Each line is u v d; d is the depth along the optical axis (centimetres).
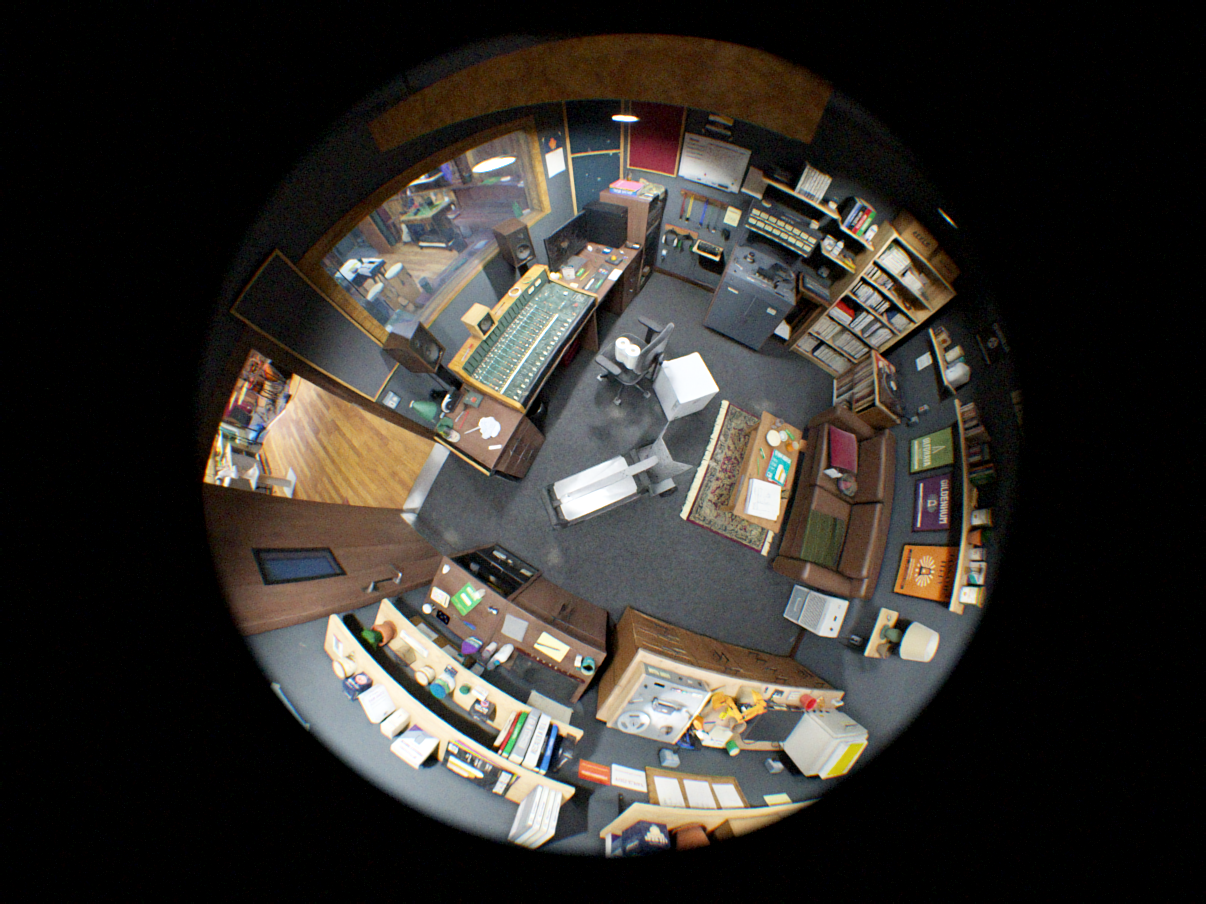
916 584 85.6
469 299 178.8
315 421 255.6
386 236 359.2
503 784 34.9
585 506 147.5
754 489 176.9
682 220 226.1
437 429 166.2
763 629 181.2
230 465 144.4
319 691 29.2
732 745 81.5
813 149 89.6
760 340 245.7
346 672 41.6
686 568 204.4
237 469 126.0
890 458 153.8
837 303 185.3
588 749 73.7
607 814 35.1
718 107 13.9
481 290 185.5
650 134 141.7
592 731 88.4
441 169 229.1
